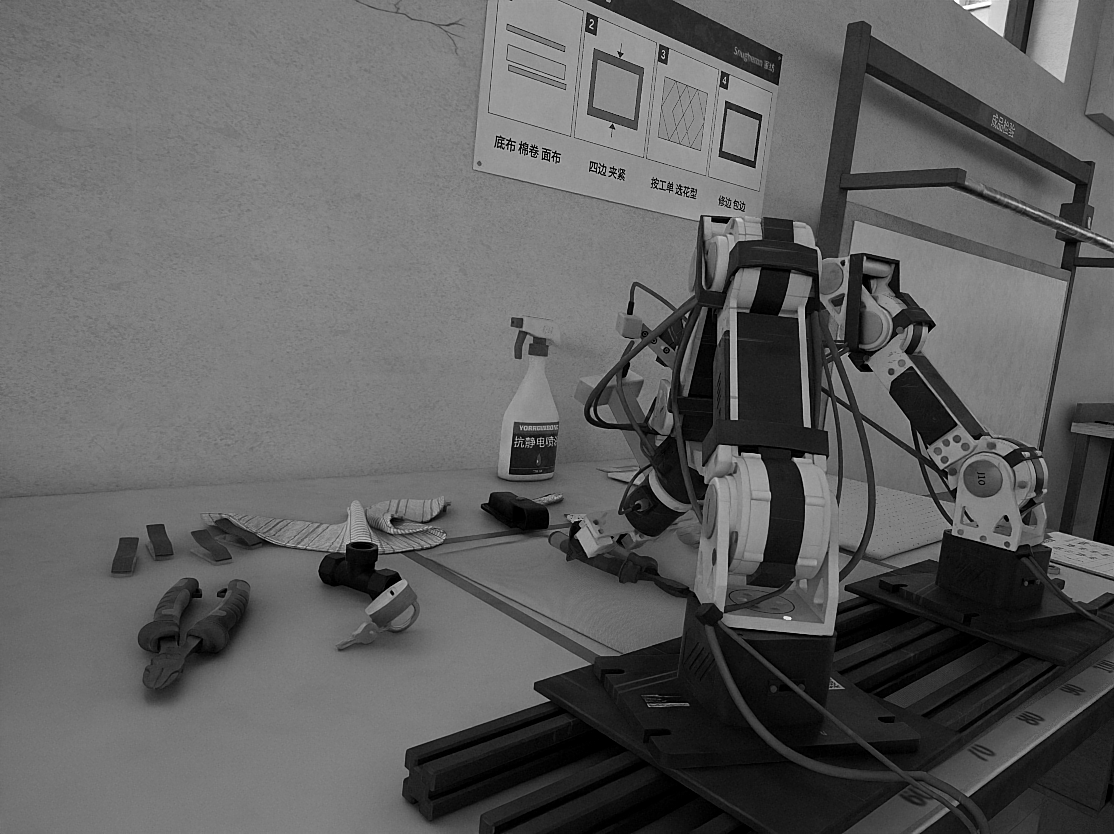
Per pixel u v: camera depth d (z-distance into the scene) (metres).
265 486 1.140
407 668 0.635
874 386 2.070
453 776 0.457
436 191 1.310
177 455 1.116
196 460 1.134
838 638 0.758
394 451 1.339
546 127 1.427
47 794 0.443
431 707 0.579
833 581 0.511
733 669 0.501
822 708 0.474
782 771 0.475
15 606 0.672
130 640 0.634
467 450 1.435
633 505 0.821
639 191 1.599
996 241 2.714
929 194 2.365
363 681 0.607
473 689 0.612
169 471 1.113
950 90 2.081
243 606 0.687
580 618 0.770
